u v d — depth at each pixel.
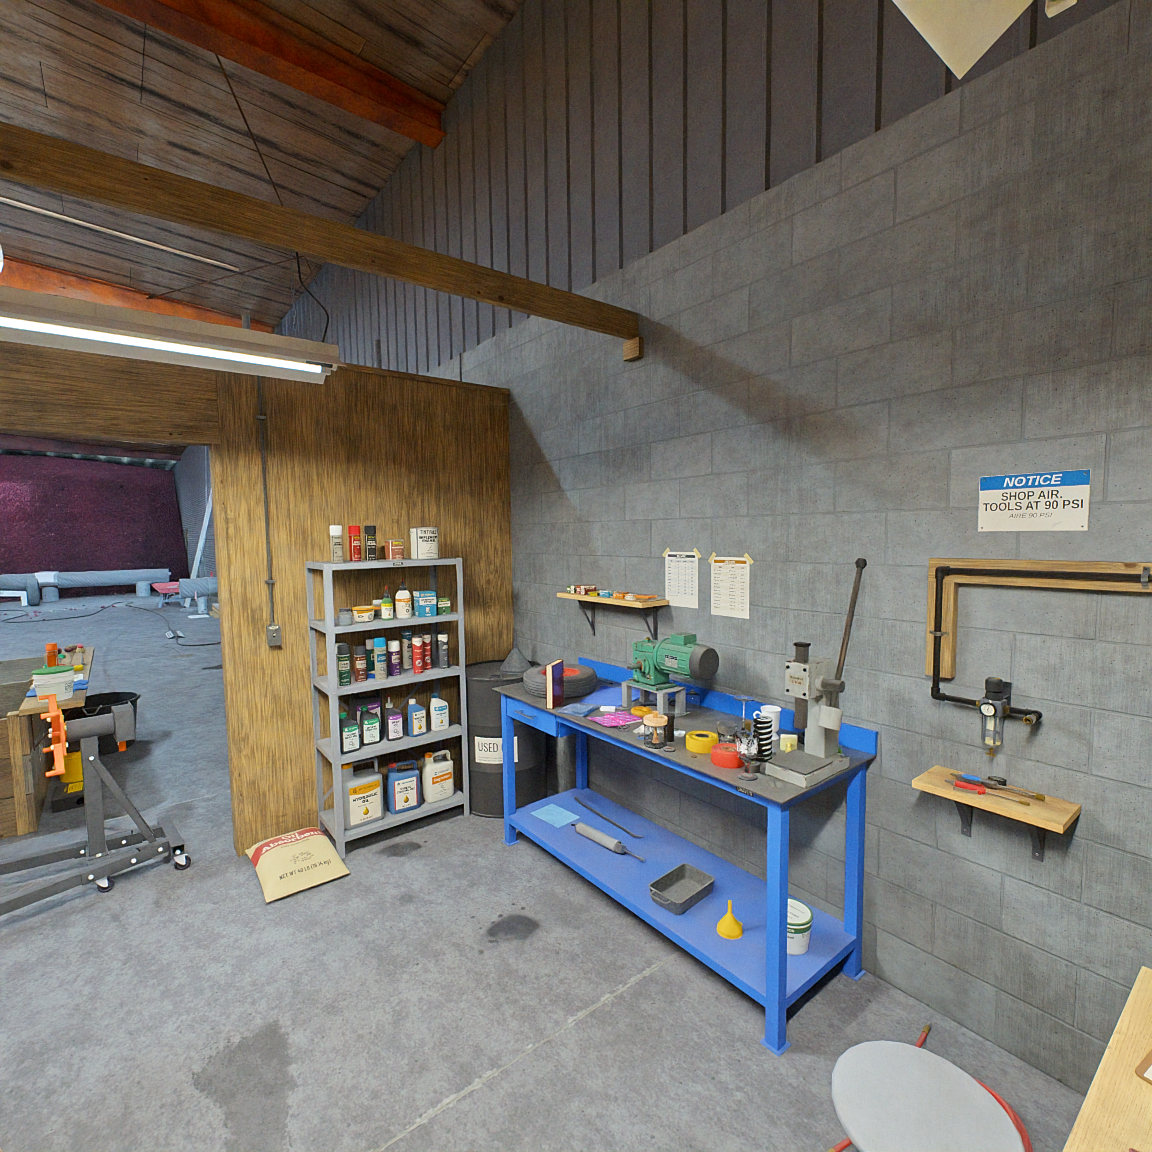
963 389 1.965
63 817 3.757
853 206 2.212
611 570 3.419
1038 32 1.769
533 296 2.719
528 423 4.000
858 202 2.197
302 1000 2.245
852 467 2.274
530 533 4.061
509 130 3.998
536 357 3.881
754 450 2.614
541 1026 2.110
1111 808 1.731
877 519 2.211
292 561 3.366
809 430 2.404
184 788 4.165
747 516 2.664
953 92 1.937
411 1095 1.858
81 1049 2.043
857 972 2.322
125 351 1.936
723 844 2.886
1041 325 1.792
